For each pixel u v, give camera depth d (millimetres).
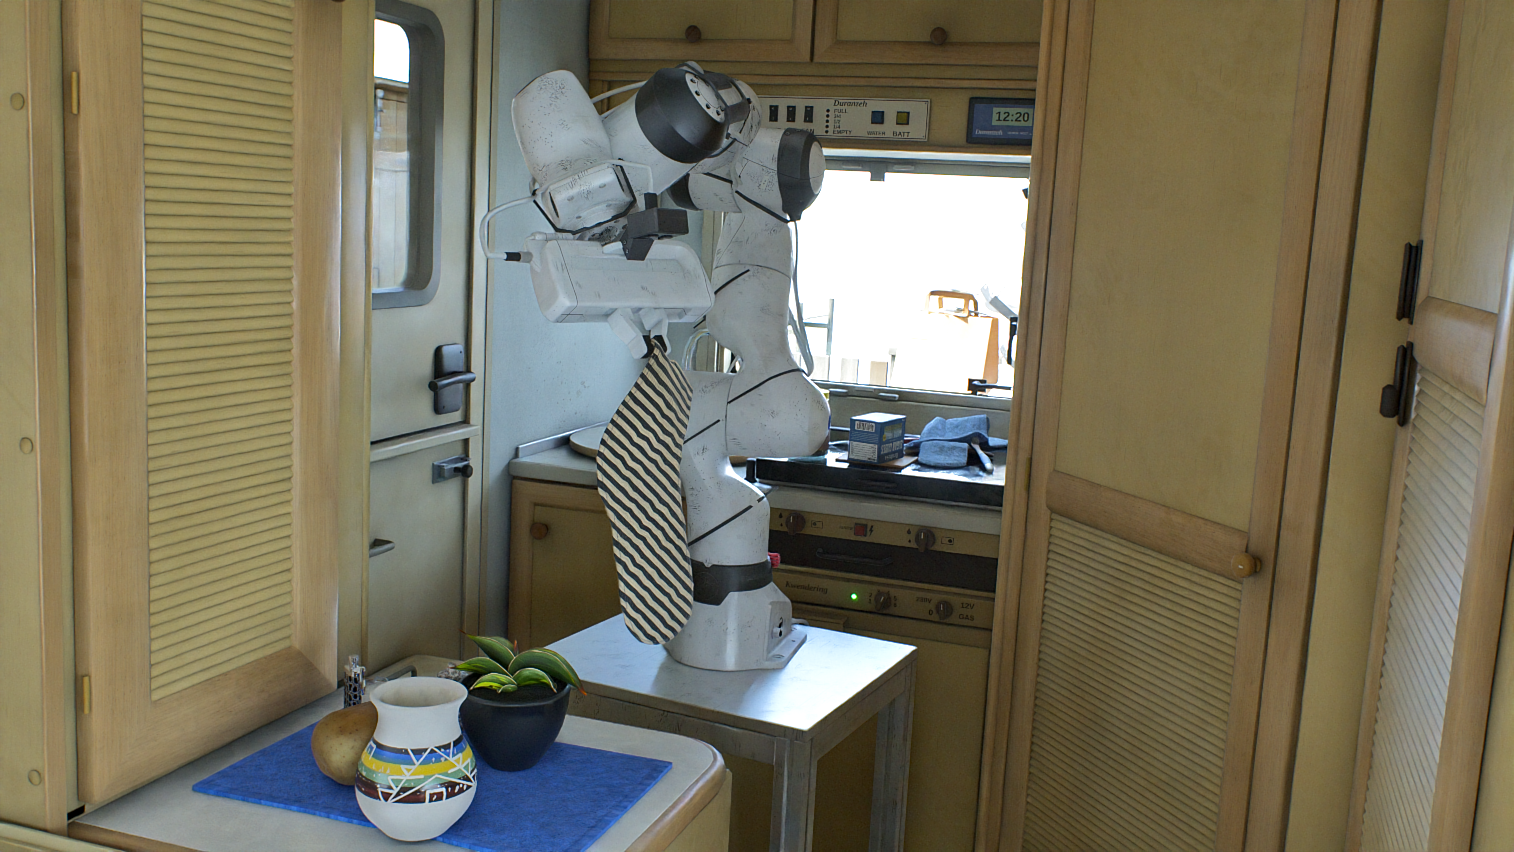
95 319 1122
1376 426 1465
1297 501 1539
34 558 1117
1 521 1123
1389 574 1347
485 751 1303
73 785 1175
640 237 1308
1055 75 1964
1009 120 2426
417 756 1144
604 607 2501
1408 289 1331
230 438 1290
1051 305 1978
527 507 2518
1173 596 1752
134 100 1137
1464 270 1116
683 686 1756
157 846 1147
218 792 1242
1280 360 1562
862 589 2331
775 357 1808
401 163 5551
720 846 1428
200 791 1248
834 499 2326
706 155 1424
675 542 1355
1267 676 1584
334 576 1452
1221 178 1662
